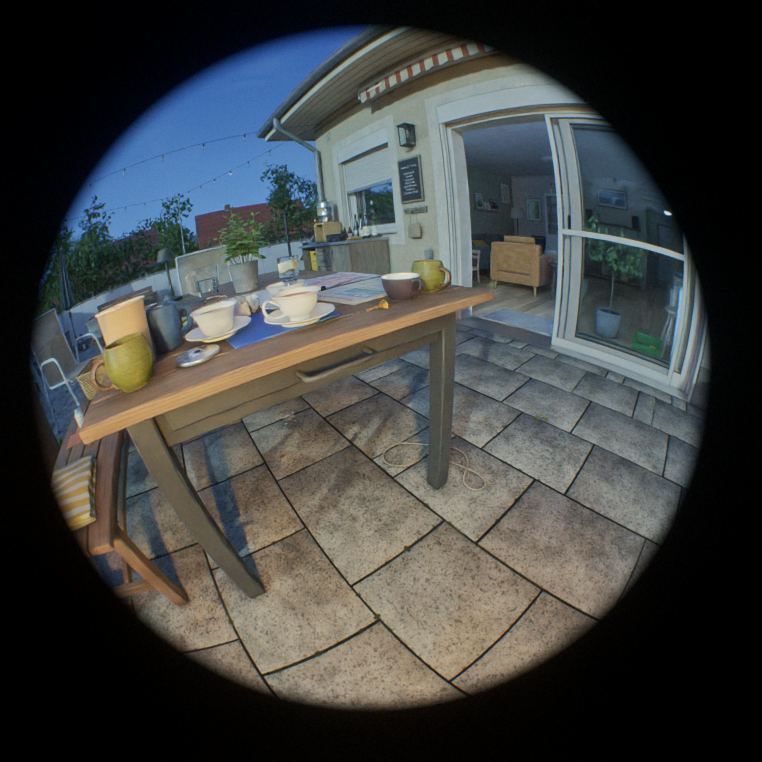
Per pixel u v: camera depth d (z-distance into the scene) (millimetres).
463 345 2349
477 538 847
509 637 498
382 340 635
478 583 693
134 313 431
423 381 1873
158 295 5863
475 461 1186
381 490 1106
